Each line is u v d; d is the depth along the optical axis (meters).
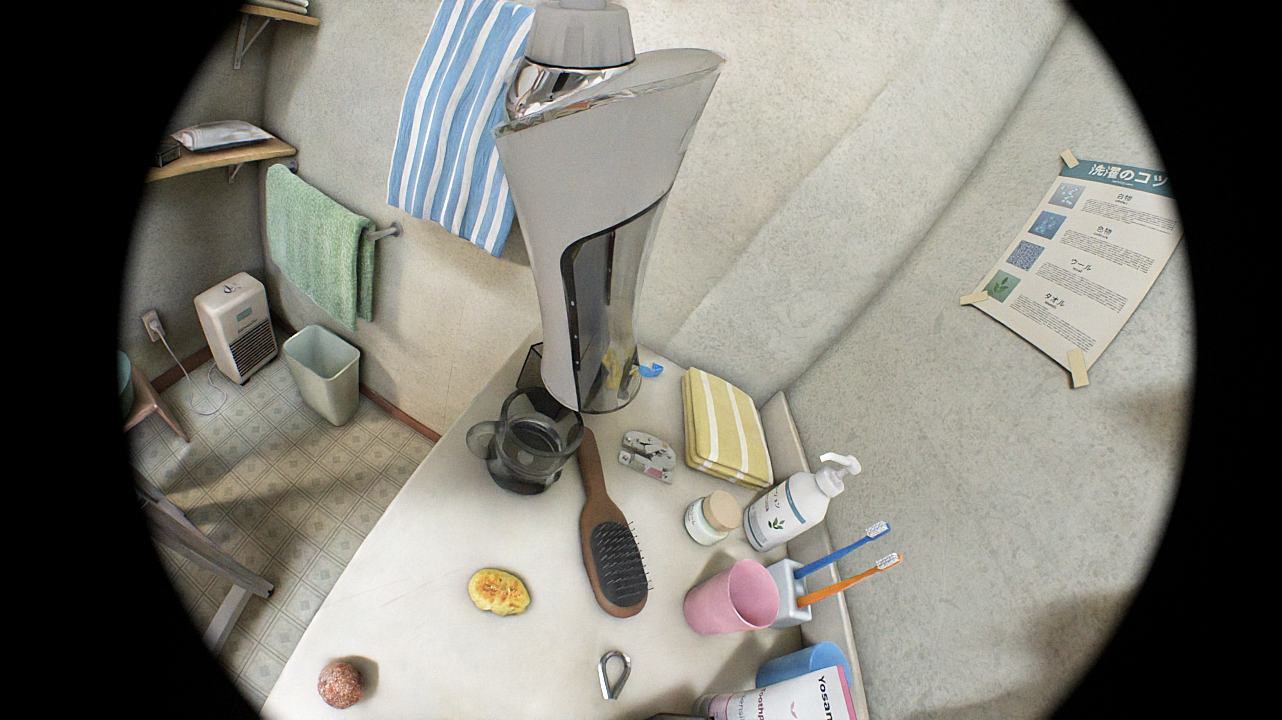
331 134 0.462
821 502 0.351
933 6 0.265
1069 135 0.207
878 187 0.458
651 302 0.625
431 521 0.229
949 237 0.421
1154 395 0.094
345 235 0.493
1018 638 0.121
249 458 0.502
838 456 0.331
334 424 0.758
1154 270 0.103
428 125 0.396
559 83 0.053
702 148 0.471
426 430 0.933
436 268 0.628
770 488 0.529
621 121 0.054
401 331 0.734
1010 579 0.160
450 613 0.182
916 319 0.437
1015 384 0.245
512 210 0.472
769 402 0.704
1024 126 0.290
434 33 0.309
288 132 0.445
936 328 0.391
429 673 0.138
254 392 0.613
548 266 0.104
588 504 0.320
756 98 0.417
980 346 0.309
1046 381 0.210
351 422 0.809
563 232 0.085
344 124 0.452
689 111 0.059
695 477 0.458
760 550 0.396
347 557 0.549
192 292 0.412
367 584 0.159
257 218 0.566
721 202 0.514
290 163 0.491
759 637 0.292
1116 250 0.147
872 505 0.359
